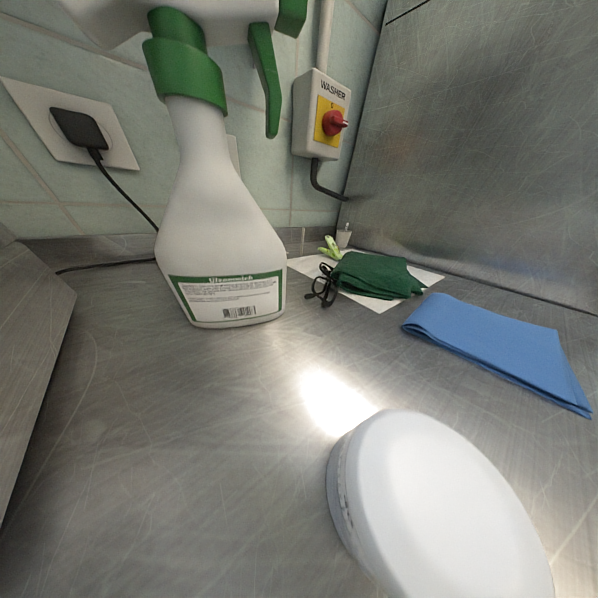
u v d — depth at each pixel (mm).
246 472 96
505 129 286
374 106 401
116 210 293
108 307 208
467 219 361
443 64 306
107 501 84
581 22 216
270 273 160
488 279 374
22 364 106
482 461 69
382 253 527
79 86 213
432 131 348
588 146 243
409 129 372
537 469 107
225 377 143
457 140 329
